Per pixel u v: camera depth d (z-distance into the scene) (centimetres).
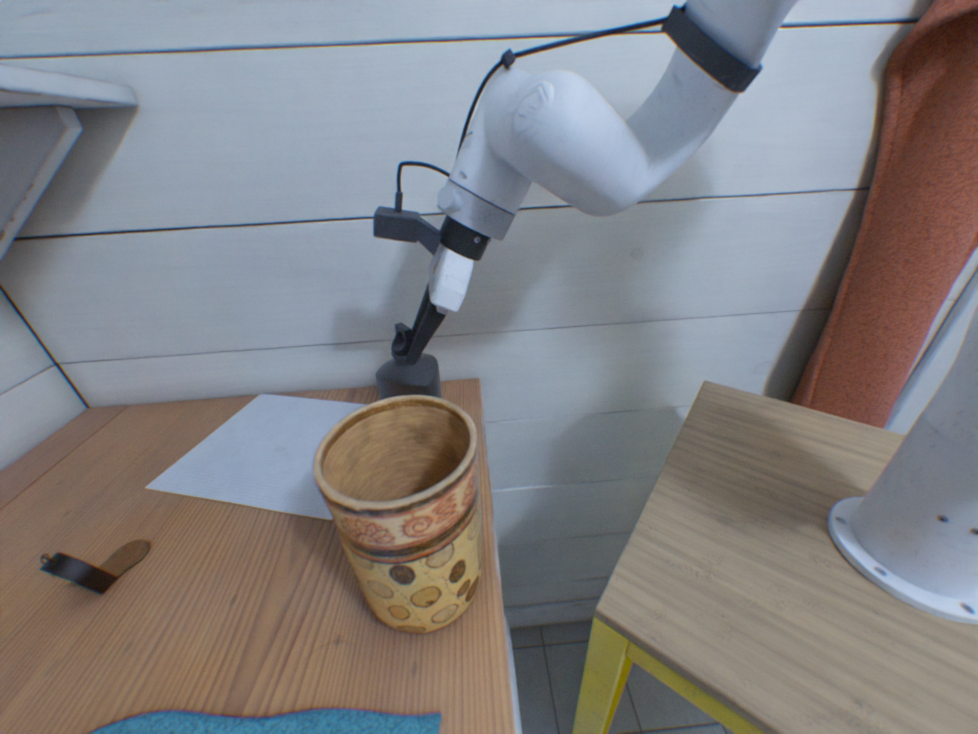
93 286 56.9
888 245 53.5
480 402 63.0
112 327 60.3
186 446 56.8
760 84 50.1
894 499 34.3
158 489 49.7
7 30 42.4
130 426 61.7
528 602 110.3
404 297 61.3
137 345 62.1
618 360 70.5
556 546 97.9
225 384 67.1
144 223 53.2
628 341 68.6
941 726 27.0
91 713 29.9
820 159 55.3
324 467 28.3
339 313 61.8
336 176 52.0
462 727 28.2
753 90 50.4
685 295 64.6
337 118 48.7
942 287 51.3
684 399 76.3
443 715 28.9
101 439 59.1
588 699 43.4
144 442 58.0
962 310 68.3
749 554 38.4
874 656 30.7
